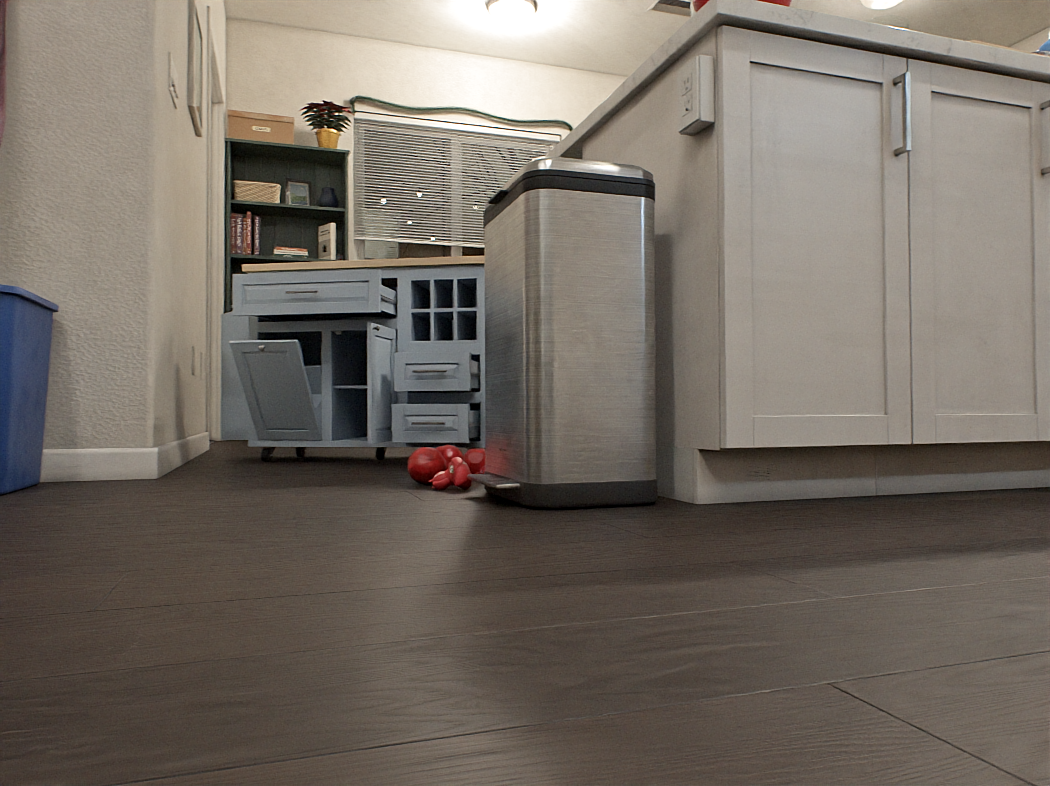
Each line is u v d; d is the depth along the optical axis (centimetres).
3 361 161.0
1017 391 156.3
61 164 196.9
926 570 83.8
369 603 70.5
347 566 87.2
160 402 214.9
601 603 70.1
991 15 484.2
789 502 144.8
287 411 255.5
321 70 500.6
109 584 78.6
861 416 143.0
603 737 41.5
